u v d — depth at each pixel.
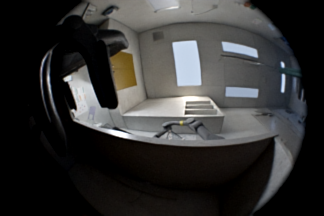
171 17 0.976
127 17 0.751
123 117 1.367
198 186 0.332
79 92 0.804
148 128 1.312
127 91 1.491
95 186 0.365
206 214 0.147
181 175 0.277
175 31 1.363
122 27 0.962
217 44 1.266
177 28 1.310
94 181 0.390
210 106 1.351
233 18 0.517
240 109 1.602
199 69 1.656
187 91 1.962
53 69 0.130
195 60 1.589
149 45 1.663
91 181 0.403
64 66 0.204
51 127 0.075
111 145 0.310
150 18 0.957
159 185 0.463
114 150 0.327
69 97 0.380
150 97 2.280
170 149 0.207
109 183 0.429
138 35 1.559
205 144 0.182
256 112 1.287
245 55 1.118
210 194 0.312
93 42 0.135
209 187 0.328
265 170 0.079
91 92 1.026
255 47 0.850
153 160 0.259
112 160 0.445
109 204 0.227
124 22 0.888
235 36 0.971
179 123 0.651
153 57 1.791
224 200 0.193
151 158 0.256
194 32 1.269
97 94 0.213
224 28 0.965
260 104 1.440
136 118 1.289
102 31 0.184
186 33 1.334
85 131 0.388
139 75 1.869
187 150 0.194
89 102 1.001
